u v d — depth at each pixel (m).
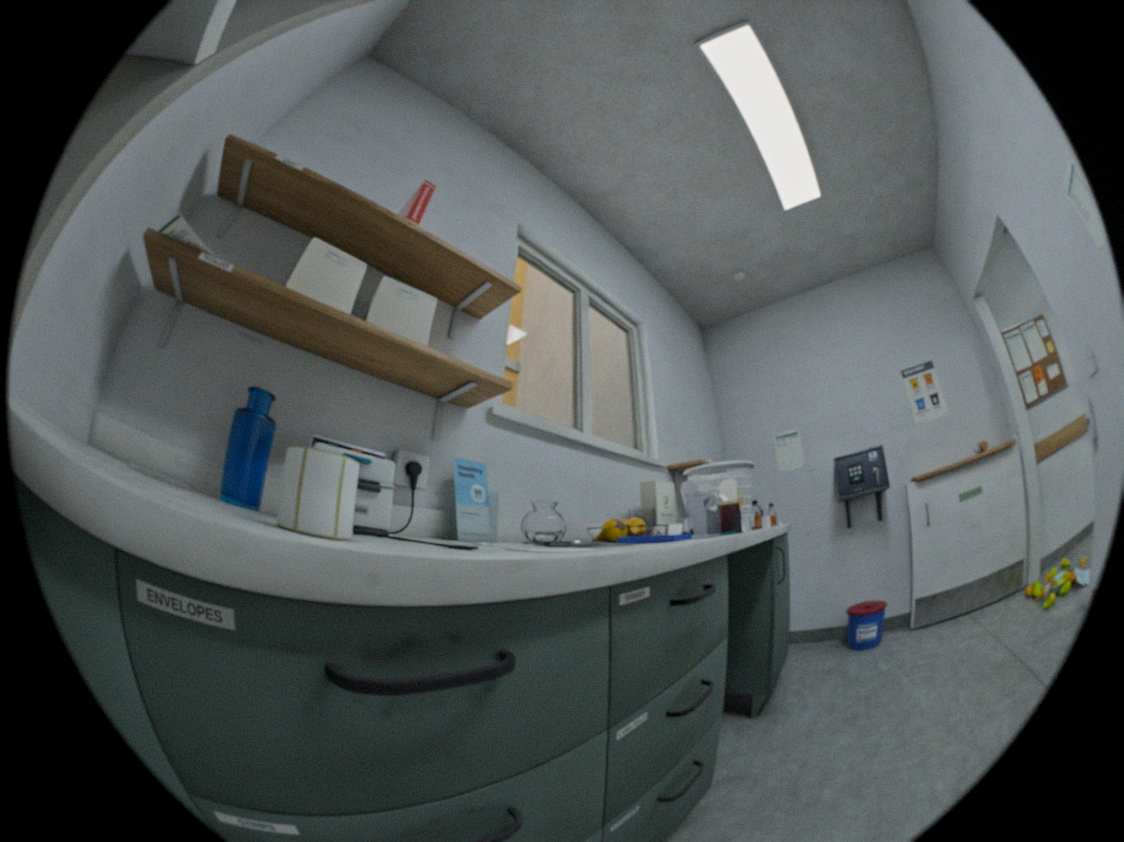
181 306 0.394
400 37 0.817
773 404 2.414
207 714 0.058
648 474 1.614
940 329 1.515
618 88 1.172
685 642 0.504
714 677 0.566
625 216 1.931
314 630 0.159
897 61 0.525
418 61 0.960
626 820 0.257
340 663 0.161
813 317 2.328
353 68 0.802
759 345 2.619
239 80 0.250
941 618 0.921
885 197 1.382
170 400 0.365
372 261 0.793
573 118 1.337
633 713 0.358
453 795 0.155
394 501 0.724
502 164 1.396
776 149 1.318
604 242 1.956
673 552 0.499
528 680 0.270
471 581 0.248
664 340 2.221
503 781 0.195
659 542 0.715
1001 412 1.030
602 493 1.313
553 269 1.566
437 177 1.068
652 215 1.911
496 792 0.182
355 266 0.640
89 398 0.166
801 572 1.877
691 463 1.688
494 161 1.356
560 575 0.319
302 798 0.065
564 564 0.328
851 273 2.118
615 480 1.399
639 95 1.199
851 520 1.753
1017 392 0.867
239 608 0.123
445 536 0.780
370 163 0.850
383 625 0.198
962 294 1.345
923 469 1.461
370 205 0.629
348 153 0.786
